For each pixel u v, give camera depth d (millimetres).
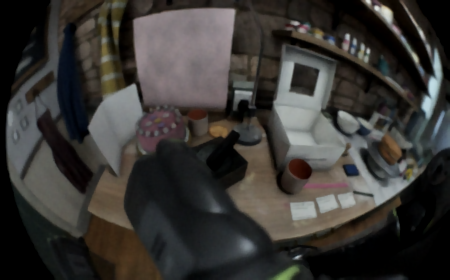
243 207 358
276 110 514
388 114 630
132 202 71
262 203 370
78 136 576
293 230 308
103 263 499
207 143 418
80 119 537
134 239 816
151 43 437
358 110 849
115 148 388
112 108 370
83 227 623
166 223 52
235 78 728
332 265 117
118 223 256
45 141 360
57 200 405
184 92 603
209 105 655
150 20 369
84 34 368
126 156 433
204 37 451
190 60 509
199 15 389
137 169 77
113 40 428
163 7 434
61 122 549
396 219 70
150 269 657
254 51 631
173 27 408
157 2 409
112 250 652
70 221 483
